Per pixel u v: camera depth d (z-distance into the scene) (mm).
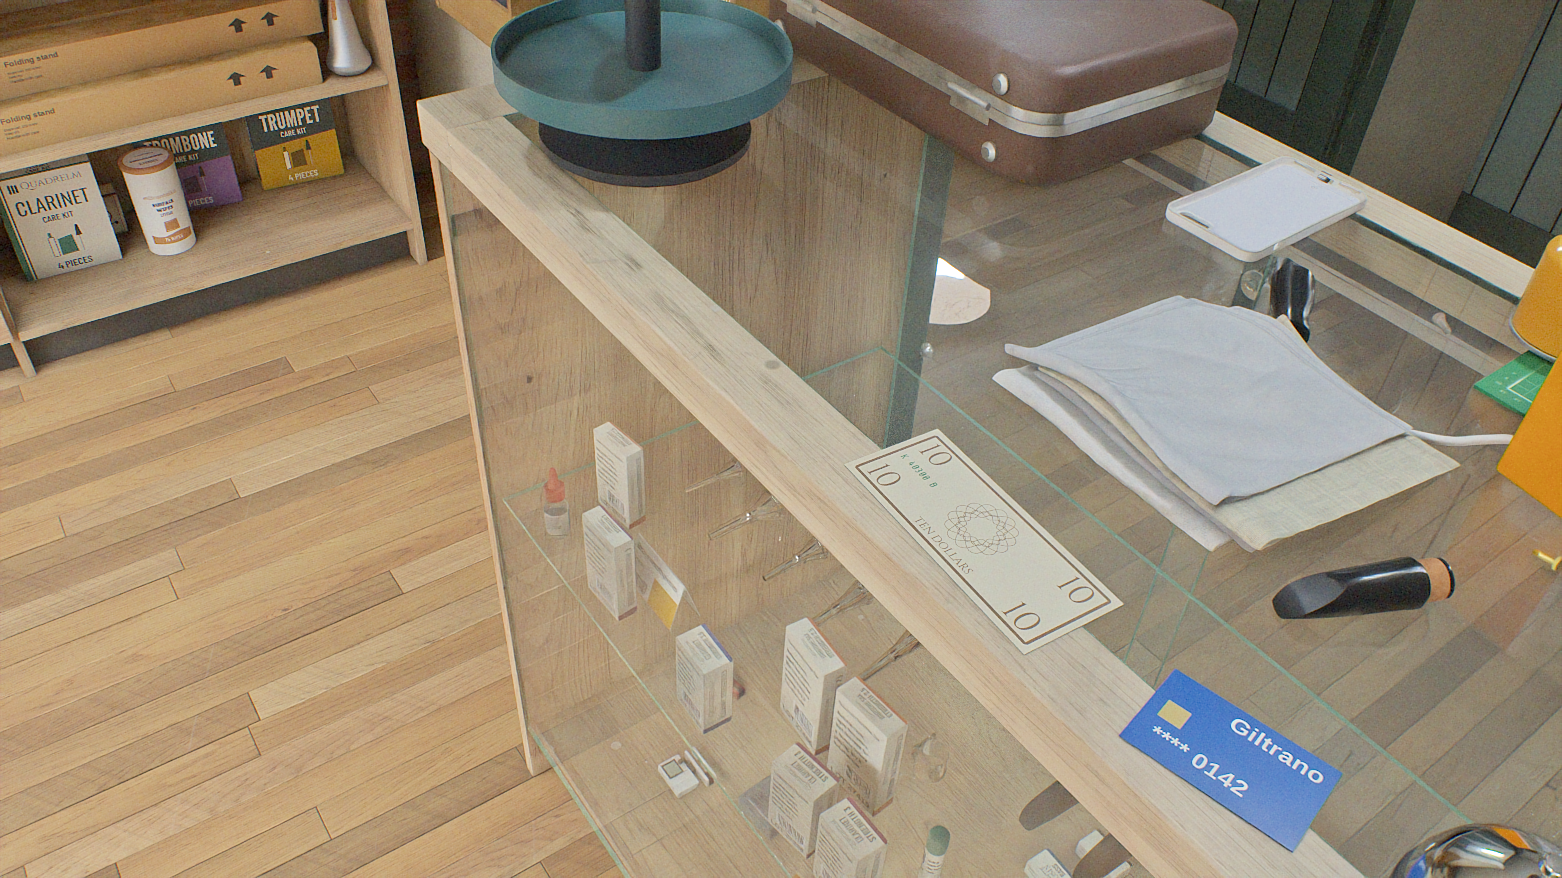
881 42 983
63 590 1794
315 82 2198
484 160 920
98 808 1520
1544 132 2536
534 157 927
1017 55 878
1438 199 2672
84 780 1549
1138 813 521
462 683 1703
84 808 1518
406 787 1570
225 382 2193
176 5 2111
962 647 593
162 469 2008
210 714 1640
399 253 2532
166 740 1603
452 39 2410
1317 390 717
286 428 2104
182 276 2259
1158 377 720
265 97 2154
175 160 2366
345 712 1655
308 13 2183
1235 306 796
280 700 1664
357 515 1948
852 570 658
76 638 1726
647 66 907
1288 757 533
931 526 635
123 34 2012
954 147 960
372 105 2398
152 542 1879
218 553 1868
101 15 2072
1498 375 765
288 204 2478
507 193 892
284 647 1735
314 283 2451
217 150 2393
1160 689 559
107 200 2316
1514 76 2546
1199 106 980
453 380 2230
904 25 954
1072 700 553
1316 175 962
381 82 2249
